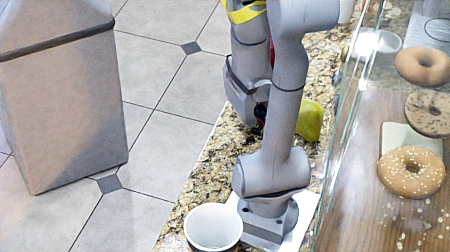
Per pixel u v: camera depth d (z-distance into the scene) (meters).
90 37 2.047
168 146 2.555
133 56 2.914
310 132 1.283
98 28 2.032
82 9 1.970
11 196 2.386
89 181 2.435
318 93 1.404
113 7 3.155
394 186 1.013
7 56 1.946
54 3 1.913
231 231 1.082
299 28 0.806
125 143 2.419
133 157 2.516
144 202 2.372
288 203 1.166
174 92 2.760
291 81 0.901
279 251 1.125
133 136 2.589
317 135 1.290
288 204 1.165
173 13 3.126
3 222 2.309
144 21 3.083
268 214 1.133
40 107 2.130
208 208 1.069
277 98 0.936
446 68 1.183
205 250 1.007
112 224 2.306
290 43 0.840
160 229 2.293
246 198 1.094
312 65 1.465
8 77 2.002
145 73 2.839
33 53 1.988
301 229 1.156
